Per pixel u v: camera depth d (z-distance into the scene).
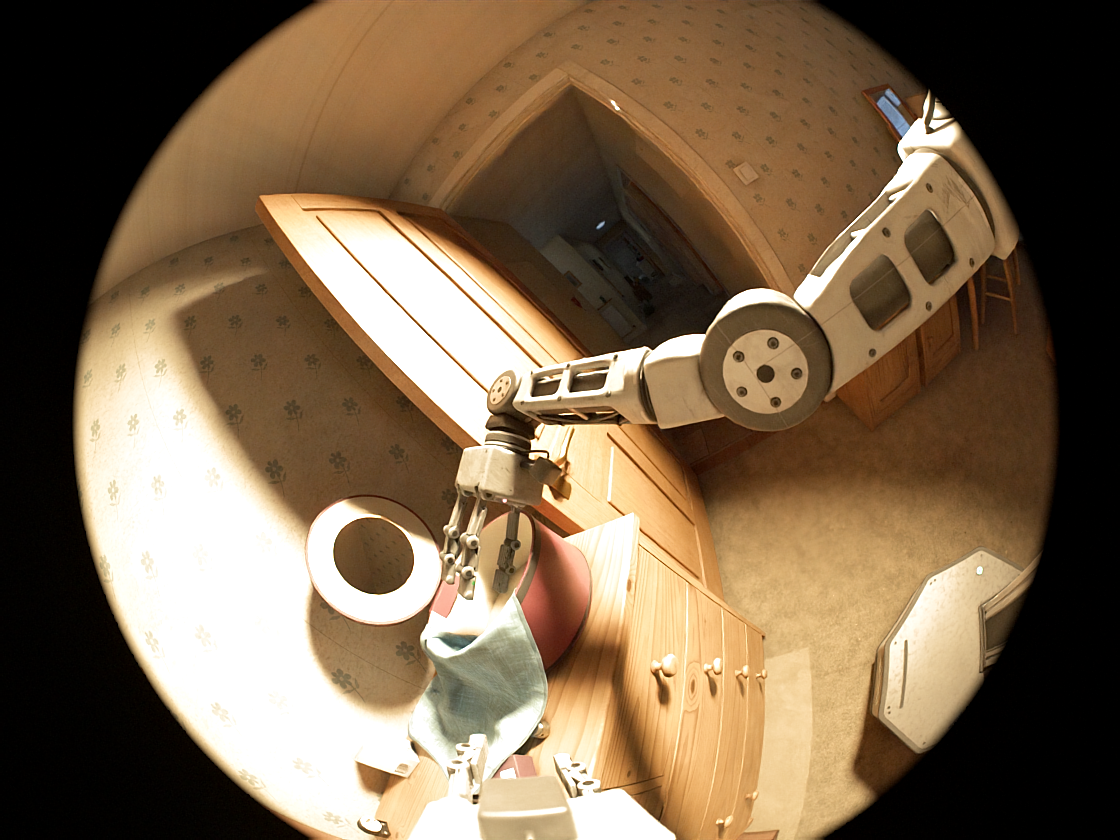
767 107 0.423
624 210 4.987
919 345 0.501
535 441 0.610
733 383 0.171
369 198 0.594
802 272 0.825
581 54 0.454
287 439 0.416
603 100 0.630
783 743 0.249
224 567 0.189
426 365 0.468
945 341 0.396
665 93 0.535
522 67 0.523
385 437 0.623
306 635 0.257
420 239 0.701
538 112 0.721
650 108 0.601
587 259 4.770
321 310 0.601
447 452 0.747
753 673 0.442
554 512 0.527
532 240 3.641
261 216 0.260
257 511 0.301
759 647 0.550
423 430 0.722
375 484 0.546
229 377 0.323
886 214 0.053
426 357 0.478
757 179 0.669
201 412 0.242
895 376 0.608
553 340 1.025
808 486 0.925
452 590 0.400
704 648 0.360
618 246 10.907
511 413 0.363
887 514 0.527
